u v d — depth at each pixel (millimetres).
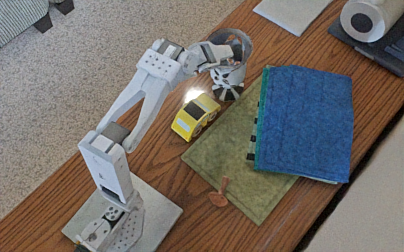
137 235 604
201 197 661
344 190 726
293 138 680
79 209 639
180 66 458
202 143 702
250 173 676
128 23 1846
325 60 789
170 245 626
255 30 824
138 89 455
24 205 656
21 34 1819
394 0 707
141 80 457
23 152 1549
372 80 766
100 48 1780
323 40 811
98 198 646
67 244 627
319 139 679
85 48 1781
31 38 1808
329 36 816
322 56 793
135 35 1814
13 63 1744
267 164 663
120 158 420
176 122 691
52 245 626
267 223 641
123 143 433
